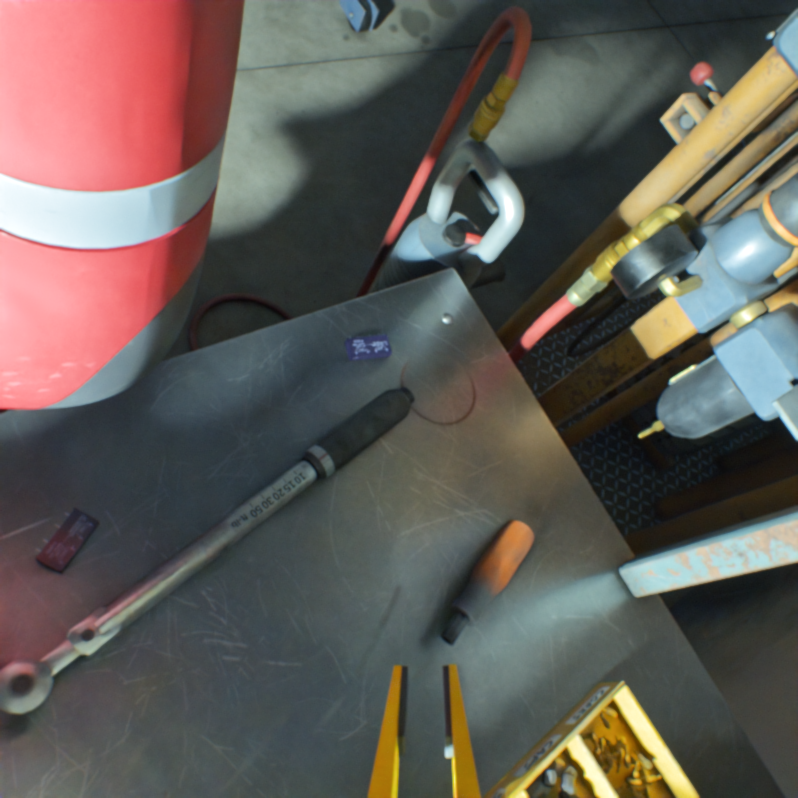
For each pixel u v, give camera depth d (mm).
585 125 2483
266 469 559
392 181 2003
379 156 2026
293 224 1802
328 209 1868
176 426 547
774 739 841
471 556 595
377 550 566
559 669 582
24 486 488
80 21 161
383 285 903
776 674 1000
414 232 824
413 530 585
